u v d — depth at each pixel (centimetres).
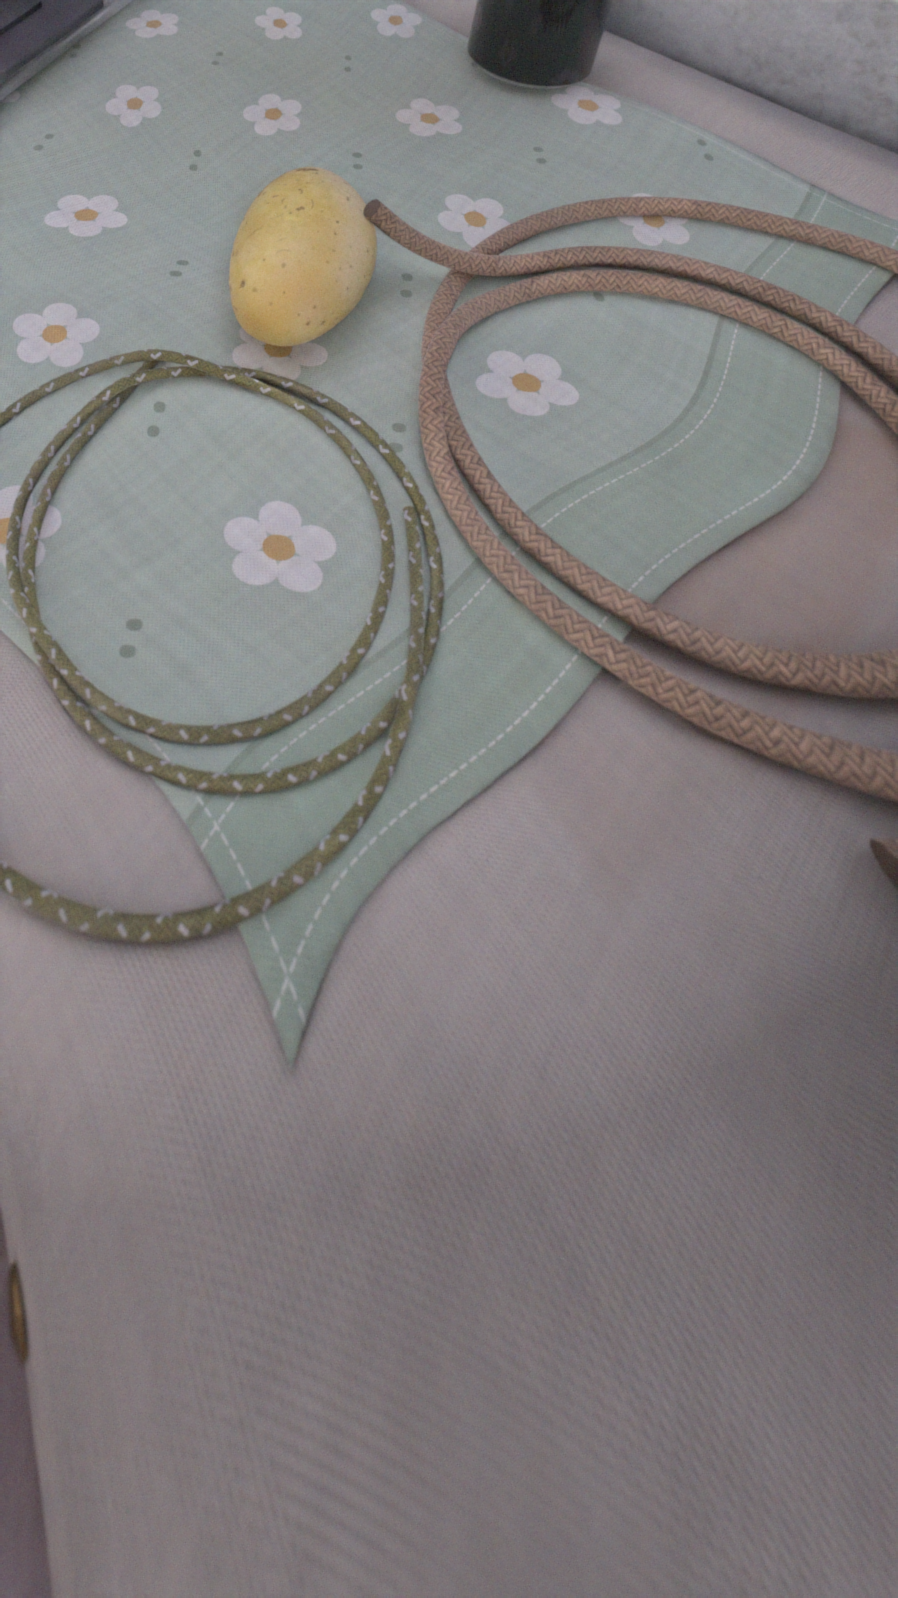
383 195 47.0
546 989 24.8
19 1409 78.8
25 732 28.5
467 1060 24.0
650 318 40.6
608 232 44.7
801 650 30.6
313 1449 21.8
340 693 29.1
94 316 41.0
